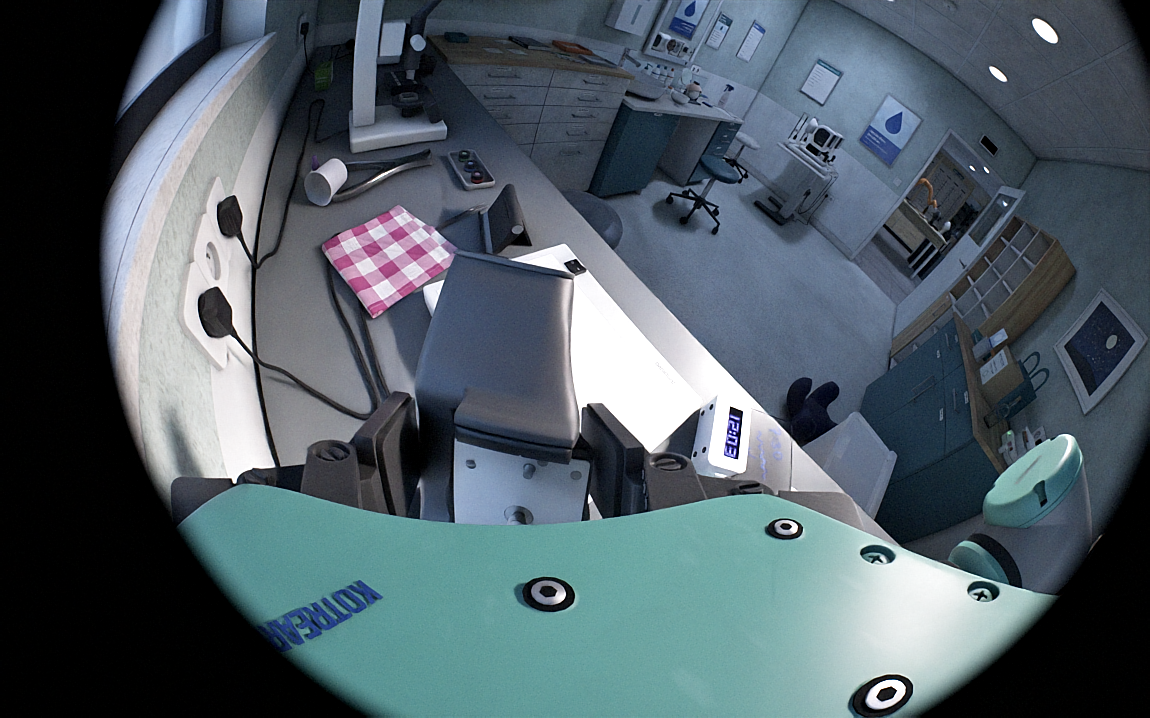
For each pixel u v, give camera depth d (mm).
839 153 3346
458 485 71
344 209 385
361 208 403
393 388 267
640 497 66
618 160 2076
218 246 139
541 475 76
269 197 311
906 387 1346
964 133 2237
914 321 2267
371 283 329
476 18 1284
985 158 2125
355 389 242
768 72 3607
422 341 322
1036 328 920
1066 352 572
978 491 563
